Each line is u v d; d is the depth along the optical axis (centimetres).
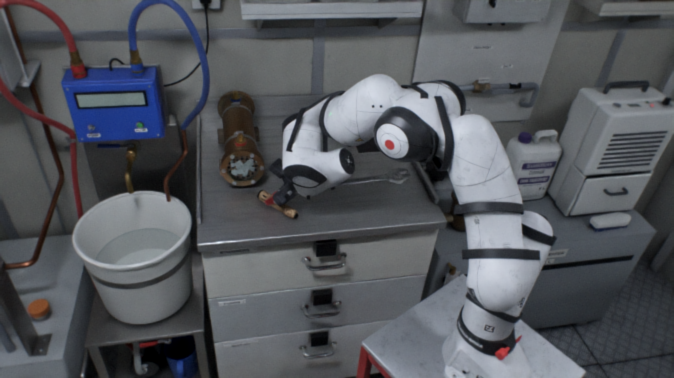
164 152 171.4
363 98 99.3
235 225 144.9
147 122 147.9
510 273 91.6
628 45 205.6
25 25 157.3
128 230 175.5
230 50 174.7
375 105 98.4
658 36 205.7
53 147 180.3
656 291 256.4
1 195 192.4
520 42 193.1
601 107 178.2
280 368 187.1
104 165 170.1
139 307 158.9
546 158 196.3
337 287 164.8
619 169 190.6
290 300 164.2
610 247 199.9
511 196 92.5
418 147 90.4
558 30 193.1
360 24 178.0
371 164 171.9
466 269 190.9
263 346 176.7
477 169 90.3
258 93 186.8
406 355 121.3
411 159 92.7
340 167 126.0
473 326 109.3
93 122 144.6
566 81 210.7
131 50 137.3
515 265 92.3
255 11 146.1
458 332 115.4
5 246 198.1
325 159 125.6
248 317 165.4
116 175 173.4
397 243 157.2
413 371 118.1
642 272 266.1
